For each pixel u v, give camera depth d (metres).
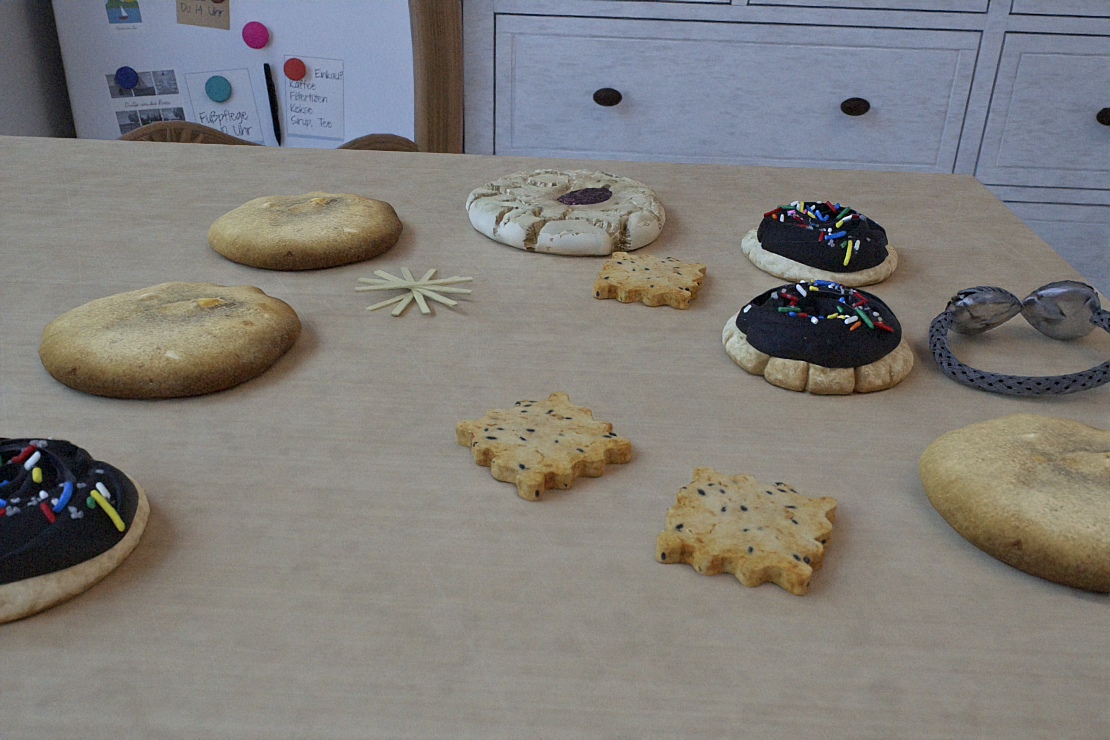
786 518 0.288
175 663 0.241
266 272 0.452
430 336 0.400
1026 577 0.278
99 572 0.262
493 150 1.610
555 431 0.327
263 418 0.341
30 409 0.342
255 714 0.227
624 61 1.537
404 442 0.330
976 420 0.353
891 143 1.575
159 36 1.467
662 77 1.545
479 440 0.321
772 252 0.464
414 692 0.235
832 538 0.291
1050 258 0.496
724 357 0.391
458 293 0.430
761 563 0.270
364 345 0.391
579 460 0.312
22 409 0.342
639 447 0.332
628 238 0.482
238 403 0.349
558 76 1.551
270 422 0.339
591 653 0.247
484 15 1.515
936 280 0.466
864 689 0.239
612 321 0.417
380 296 0.433
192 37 1.466
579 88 1.558
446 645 0.248
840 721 0.230
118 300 0.389
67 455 0.292
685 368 0.382
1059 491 0.290
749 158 1.598
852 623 0.260
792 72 1.533
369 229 0.471
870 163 1.593
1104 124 1.523
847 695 0.238
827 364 0.364
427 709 0.230
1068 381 0.363
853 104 1.523
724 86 1.547
